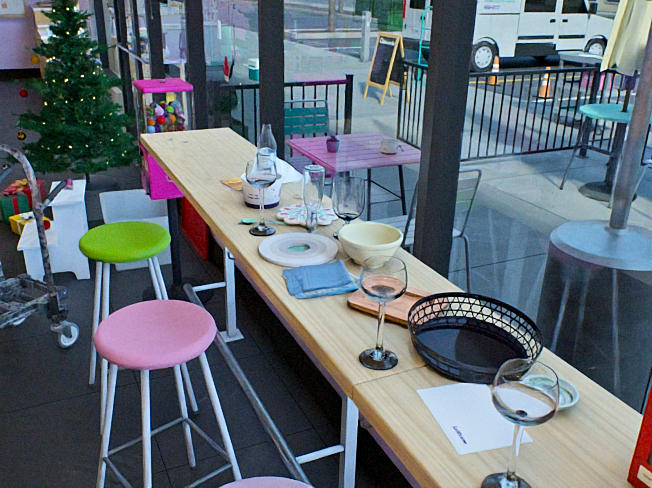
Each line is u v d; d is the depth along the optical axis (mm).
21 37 10450
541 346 1148
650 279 2252
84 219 4003
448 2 1680
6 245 4241
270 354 3096
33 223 3940
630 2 4888
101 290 3676
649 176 6096
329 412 2642
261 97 3038
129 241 2390
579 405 1065
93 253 2319
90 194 4676
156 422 2610
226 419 2638
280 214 1838
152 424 2598
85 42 4510
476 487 888
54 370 2933
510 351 1203
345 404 1987
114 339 1757
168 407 2702
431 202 1897
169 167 2307
